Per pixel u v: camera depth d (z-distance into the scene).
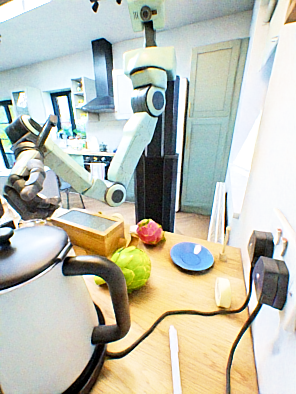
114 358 0.283
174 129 0.863
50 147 0.483
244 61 1.846
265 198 0.368
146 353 0.288
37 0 1.950
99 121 3.444
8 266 0.177
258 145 0.527
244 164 1.603
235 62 1.861
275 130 0.372
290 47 0.356
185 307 0.362
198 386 0.250
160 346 0.297
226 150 2.215
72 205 3.122
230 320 0.336
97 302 0.375
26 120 0.434
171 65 0.633
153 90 0.641
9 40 2.694
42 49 3.005
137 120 0.666
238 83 1.931
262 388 0.242
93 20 2.240
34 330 0.185
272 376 0.219
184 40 2.446
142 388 0.249
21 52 3.105
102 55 2.746
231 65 1.883
